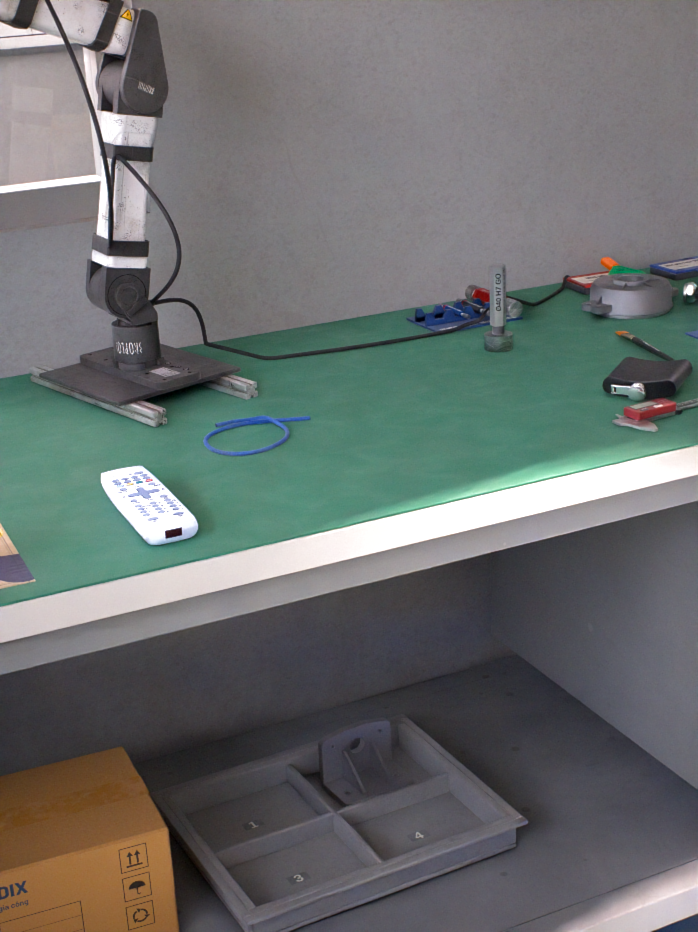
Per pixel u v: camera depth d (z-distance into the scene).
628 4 2.390
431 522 1.578
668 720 2.081
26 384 2.062
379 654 2.558
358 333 2.228
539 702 2.462
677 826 2.113
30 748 2.316
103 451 1.782
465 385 1.960
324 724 2.431
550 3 2.327
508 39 2.314
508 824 2.049
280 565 1.512
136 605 1.453
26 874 1.818
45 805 1.938
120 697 2.360
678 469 1.709
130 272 1.924
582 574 2.213
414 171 2.310
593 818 2.142
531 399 1.891
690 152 2.531
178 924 1.932
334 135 2.233
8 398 2.004
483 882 2.013
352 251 2.305
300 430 1.820
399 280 2.356
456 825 2.122
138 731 2.393
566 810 2.164
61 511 1.605
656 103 2.471
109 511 1.599
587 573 2.200
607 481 1.668
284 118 2.190
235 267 2.227
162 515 1.521
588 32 2.373
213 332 2.242
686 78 2.482
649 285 2.237
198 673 2.410
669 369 1.896
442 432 1.788
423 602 2.566
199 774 2.304
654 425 1.761
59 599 1.415
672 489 1.755
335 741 2.208
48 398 1.995
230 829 2.139
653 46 2.435
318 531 1.521
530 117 2.373
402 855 1.993
